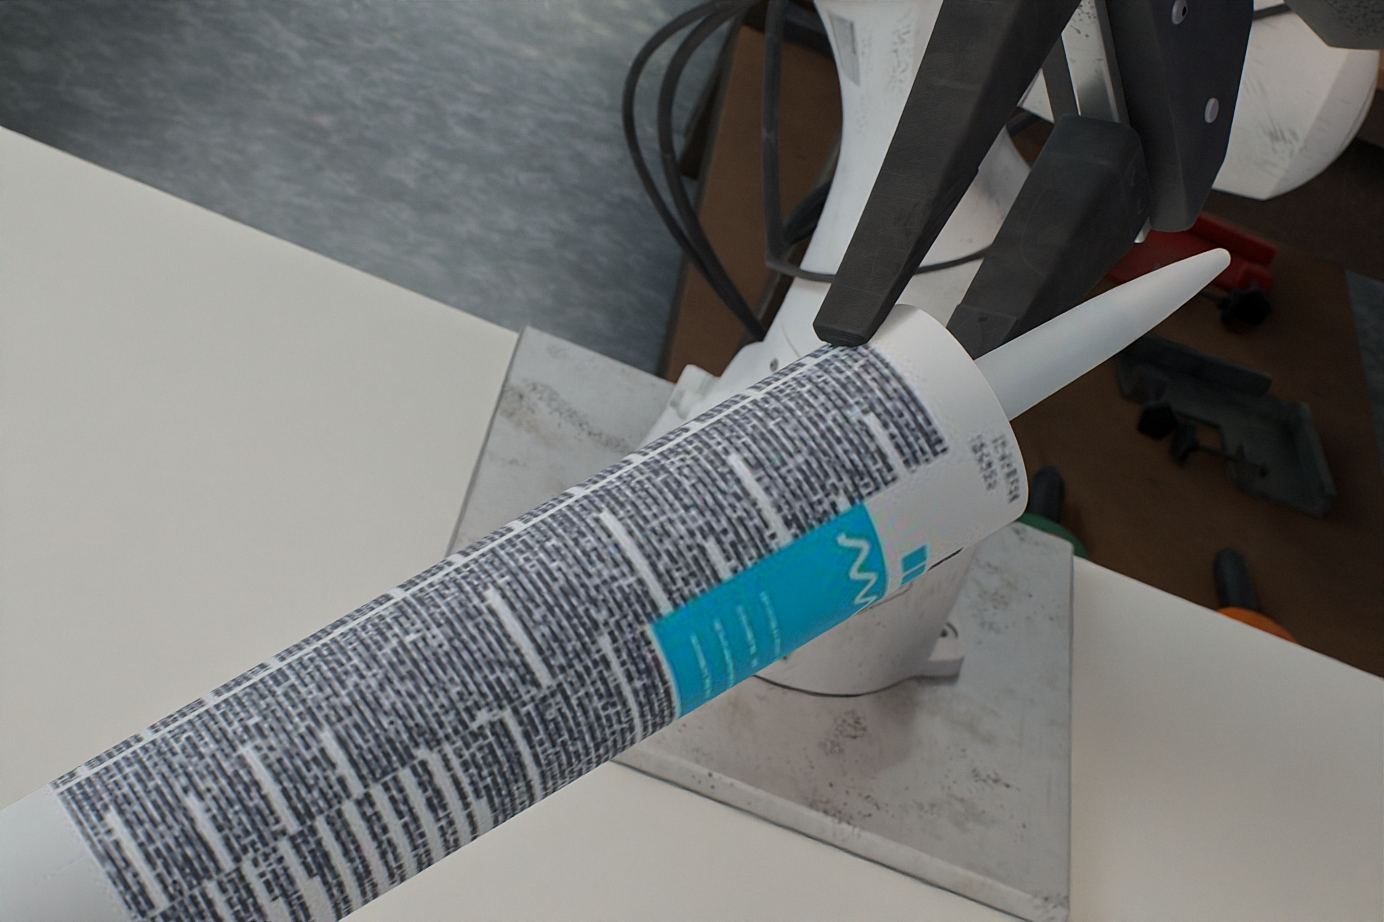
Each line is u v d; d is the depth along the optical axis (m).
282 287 1.552
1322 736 1.577
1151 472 2.955
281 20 3.491
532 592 0.589
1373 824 1.528
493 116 3.495
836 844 1.348
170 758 0.576
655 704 0.598
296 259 1.579
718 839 1.324
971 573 1.551
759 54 3.399
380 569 1.390
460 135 3.428
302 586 1.359
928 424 0.607
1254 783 1.518
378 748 0.577
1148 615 1.610
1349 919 1.454
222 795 0.571
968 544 0.625
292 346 1.512
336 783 0.574
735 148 3.186
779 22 1.334
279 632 1.326
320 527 1.399
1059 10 0.652
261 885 0.571
